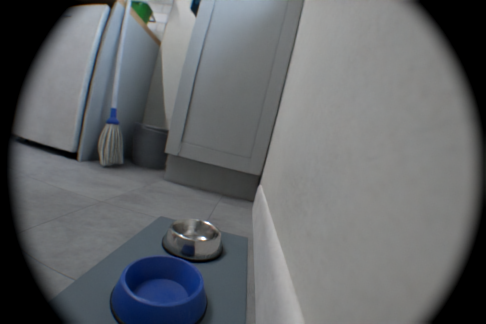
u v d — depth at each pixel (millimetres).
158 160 1340
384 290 103
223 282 398
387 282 103
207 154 1027
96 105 1045
